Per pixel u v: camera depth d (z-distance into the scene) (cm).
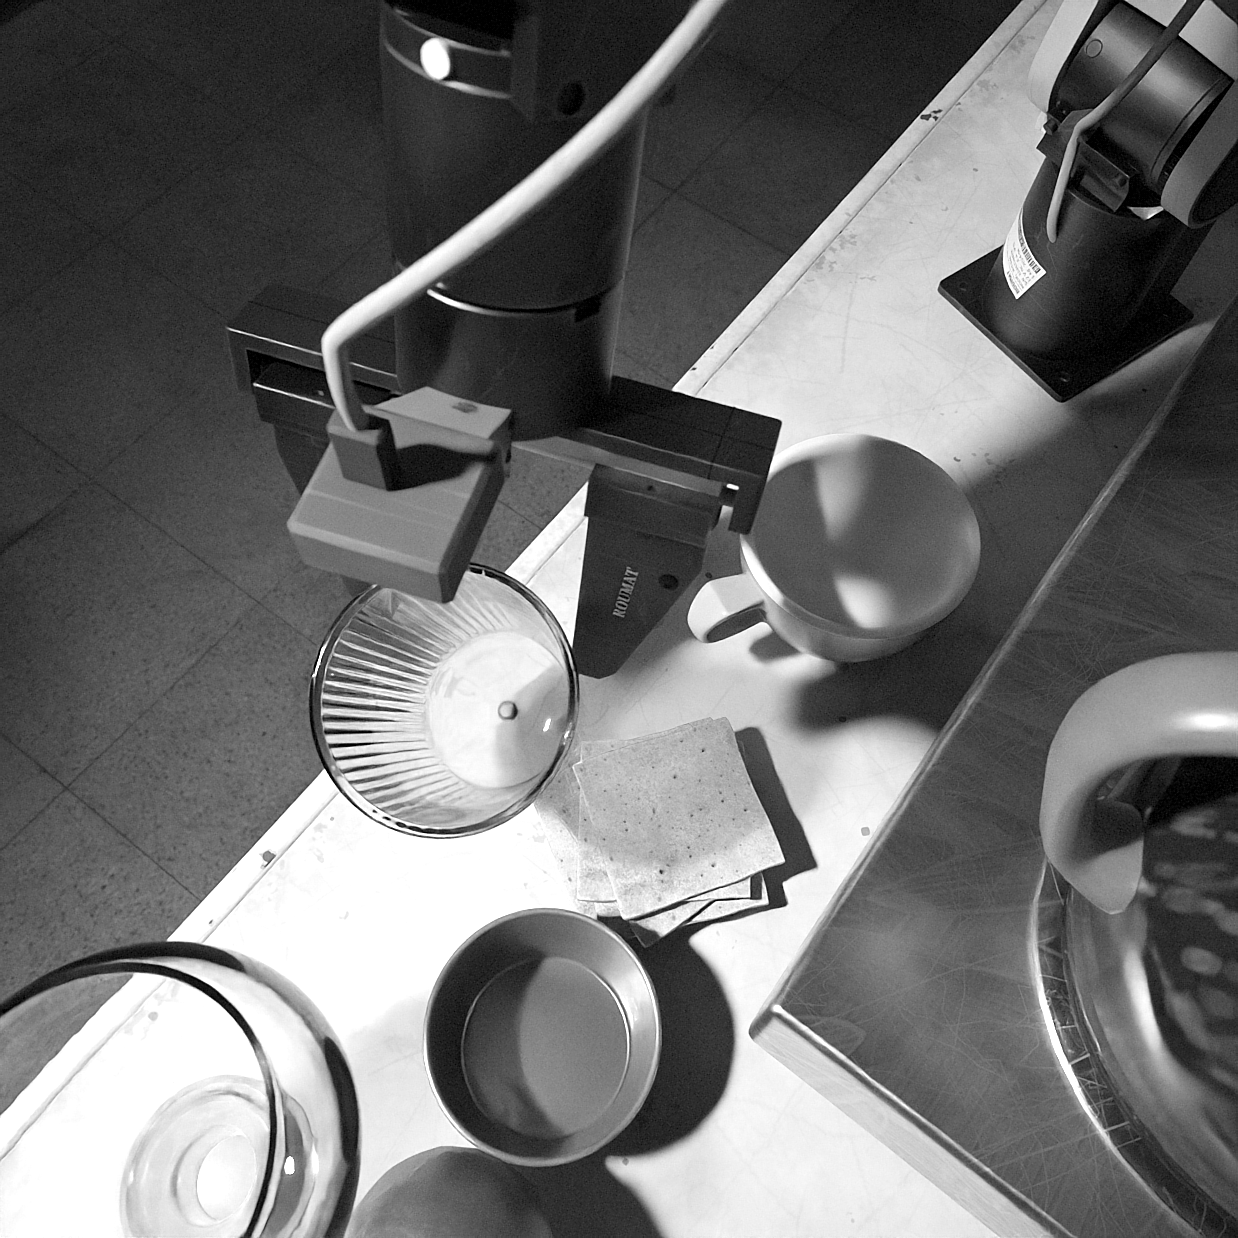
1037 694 40.1
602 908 42.4
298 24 192.9
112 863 127.8
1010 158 62.6
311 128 181.9
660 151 181.3
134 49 188.9
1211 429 45.4
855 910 36.5
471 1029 41.5
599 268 25.8
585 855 42.7
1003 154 62.7
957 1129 33.7
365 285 167.5
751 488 28.8
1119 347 56.1
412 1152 39.7
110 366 159.6
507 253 24.5
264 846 44.6
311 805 45.4
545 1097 40.5
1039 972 35.5
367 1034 41.4
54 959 123.1
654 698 47.6
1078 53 46.1
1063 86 47.1
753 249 172.1
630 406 29.9
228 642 140.5
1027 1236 34.7
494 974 42.2
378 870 44.1
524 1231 33.5
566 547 50.9
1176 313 57.1
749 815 43.2
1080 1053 34.4
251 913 43.3
